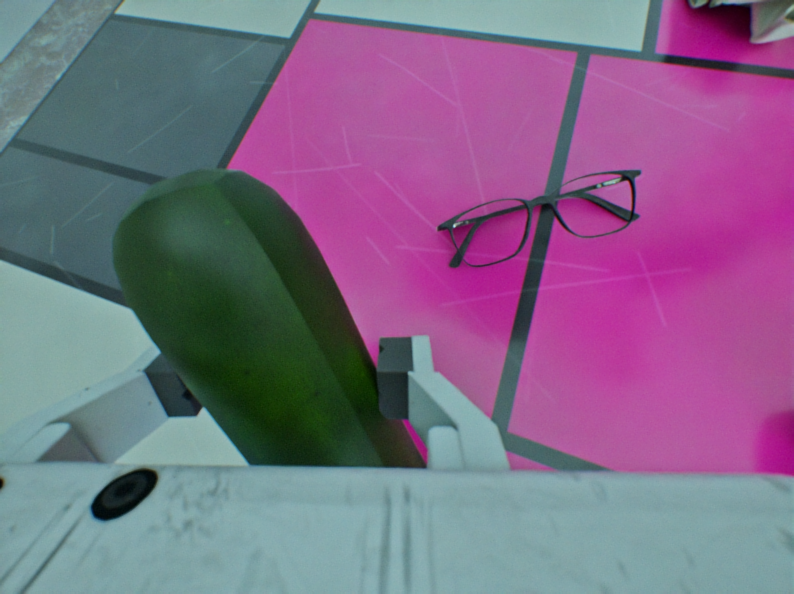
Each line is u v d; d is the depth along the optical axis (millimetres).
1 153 326
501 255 234
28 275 275
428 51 304
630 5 294
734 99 252
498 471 51
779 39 265
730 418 187
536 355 210
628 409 194
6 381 246
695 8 285
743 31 271
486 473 50
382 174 267
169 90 327
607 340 208
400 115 284
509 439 197
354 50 316
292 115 298
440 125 276
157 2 377
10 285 274
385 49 311
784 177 228
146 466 54
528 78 281
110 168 303
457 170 260
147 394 87
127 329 249
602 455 189
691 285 213
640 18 288
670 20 284
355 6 336
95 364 243
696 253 219
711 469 181
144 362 89
